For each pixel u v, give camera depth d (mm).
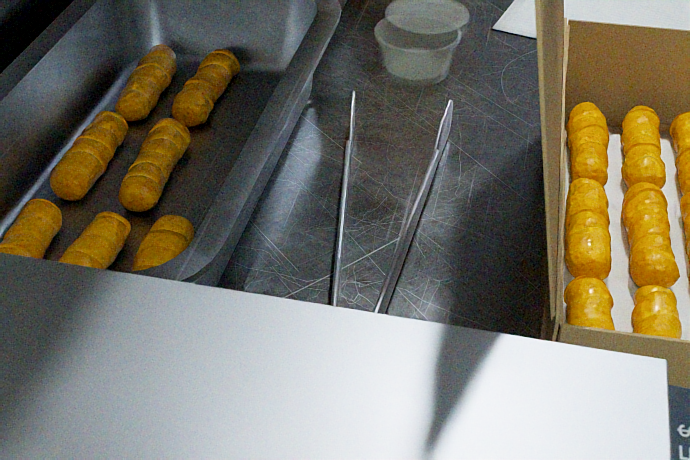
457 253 541
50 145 593
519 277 526
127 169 594
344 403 309
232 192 475
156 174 560
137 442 296
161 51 664
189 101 618
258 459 292
